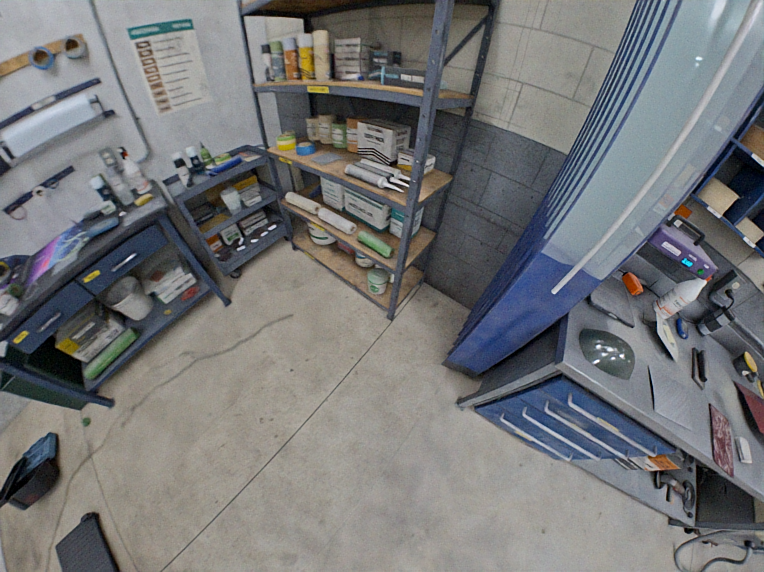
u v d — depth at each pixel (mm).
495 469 922
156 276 1169
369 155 1095
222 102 1158
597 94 438
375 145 1029
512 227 1033
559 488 812
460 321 1546
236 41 960
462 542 686
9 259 397
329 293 1630
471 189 1055
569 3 348
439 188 959
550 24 428
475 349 921
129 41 513
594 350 453
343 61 801
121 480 605
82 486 479
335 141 1194
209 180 1065
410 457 974
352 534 710
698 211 416
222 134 1294
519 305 629
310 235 1866
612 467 708
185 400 1005
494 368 1107
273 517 715
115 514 475
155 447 788
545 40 474
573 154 554
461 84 757
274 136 1659
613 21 306
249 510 715
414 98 547
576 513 700
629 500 667
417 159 672
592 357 453
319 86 694
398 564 622
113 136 719
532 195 873
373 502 819
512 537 676
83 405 761
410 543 691
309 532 695
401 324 1504
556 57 490
